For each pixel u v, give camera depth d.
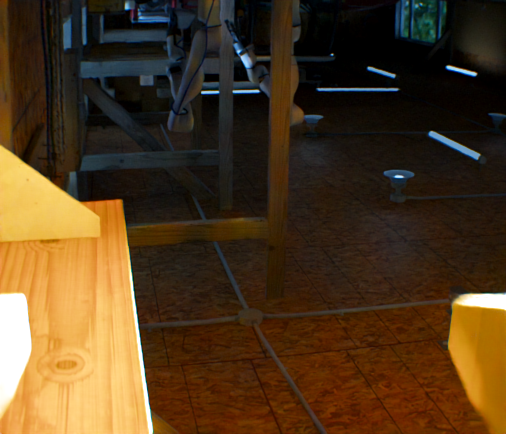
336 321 3.229
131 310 0.600
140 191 5.179
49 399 0.462
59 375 0.493
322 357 2.910
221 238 3.285
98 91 4.592
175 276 3.692
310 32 10.672
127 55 4.725
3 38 1.040
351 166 6.013
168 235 3.224
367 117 8.321
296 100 9.409
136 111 8.442
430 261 3.957
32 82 1.987
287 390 2.662
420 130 7.661
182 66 3.233
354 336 3.090
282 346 2.996
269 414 2.505
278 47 3.054
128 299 0.621
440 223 4.603
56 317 0.581
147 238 3.206
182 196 5.075
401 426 2.430
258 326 3.118
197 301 3.407
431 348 2.983
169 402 2.562
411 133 7.466
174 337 3.051
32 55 1.989
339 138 7.106
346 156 6.362
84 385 0.482
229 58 4.452
